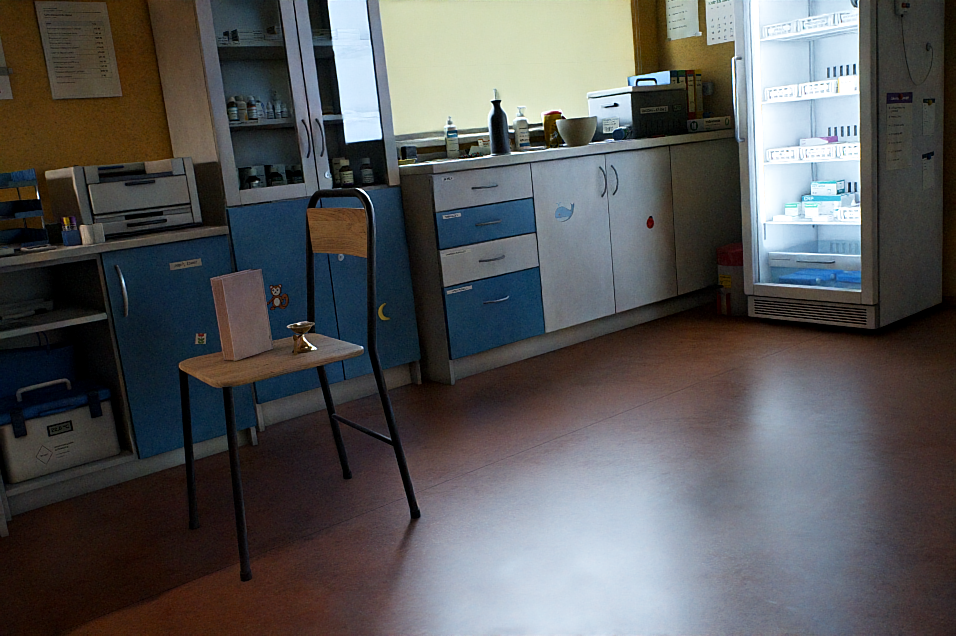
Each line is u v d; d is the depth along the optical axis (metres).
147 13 3.107
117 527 2.354
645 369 3.371
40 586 2.052
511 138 4.170
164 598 1.933
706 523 2.030
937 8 3.556
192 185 2.827
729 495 2.168
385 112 3.245
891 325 3.660
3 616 1.925
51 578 2.088
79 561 2.166
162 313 2.673
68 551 2.232
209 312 2.766
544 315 3.676
